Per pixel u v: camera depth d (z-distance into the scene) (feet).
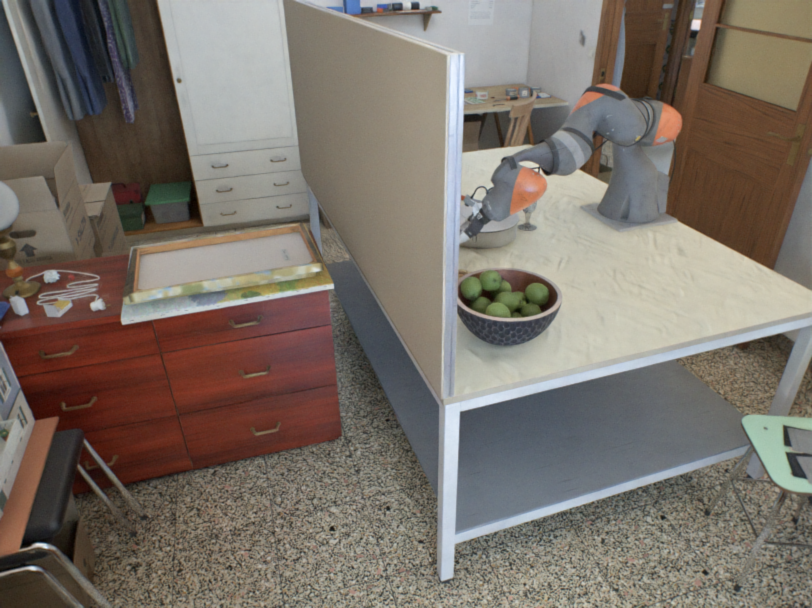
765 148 8.679
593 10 12.918
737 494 6.260
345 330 10.339
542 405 7.392
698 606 5.912
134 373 6.489
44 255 7.548
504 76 16.007
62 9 11.219
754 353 9.543
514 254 7.111
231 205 13.794
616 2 12.352
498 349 5.431
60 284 6.639
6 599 5.617
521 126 12.122
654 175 7.576
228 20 11.980
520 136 12.252
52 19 11.388
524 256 7.060
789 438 5.801
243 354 6.762
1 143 9.414
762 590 6.046
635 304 6.069
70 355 6.180
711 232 10.120
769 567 6.267
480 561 6.390
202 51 12.117
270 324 6.672
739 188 9.342
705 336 5.551
